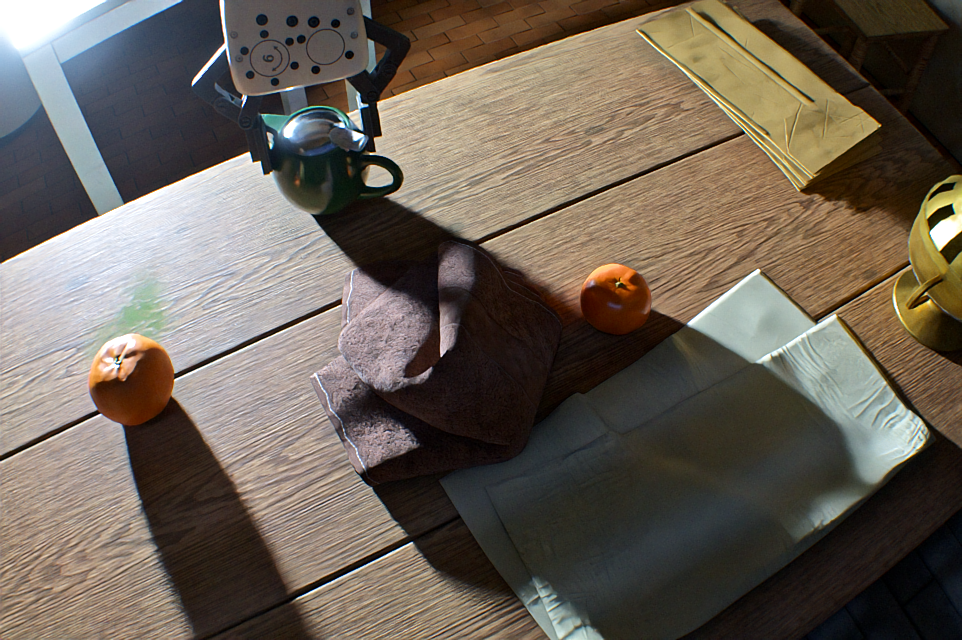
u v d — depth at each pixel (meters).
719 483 0.516
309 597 0.485
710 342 0.589
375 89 0.575
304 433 0.544
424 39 2.091
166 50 2.071
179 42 2.089
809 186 0.677
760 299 0.610
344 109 1.941
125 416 0.510
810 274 0.626
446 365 0.488
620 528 0.509
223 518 0.509
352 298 0.587
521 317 0.554
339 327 0.589
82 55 2.073
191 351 0.575
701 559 0.500
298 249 0.625
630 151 0.689
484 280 0.543
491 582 0.494
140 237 0.629
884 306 0.612
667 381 0.567
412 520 0.514
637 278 0.576
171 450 0.533
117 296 0.598
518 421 0.516
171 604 0.477
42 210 1.766
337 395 0.537
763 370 0.573
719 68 0.731
